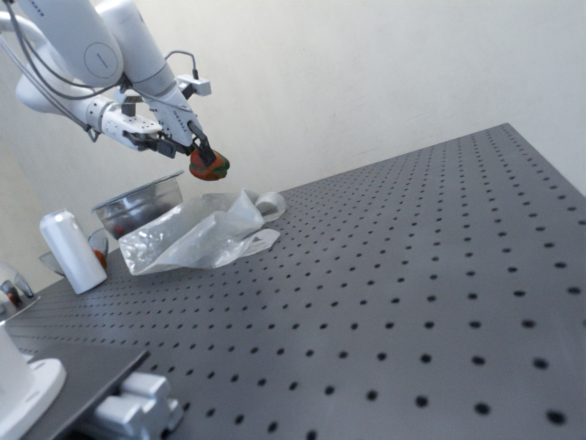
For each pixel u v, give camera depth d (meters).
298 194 0.727
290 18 0.789
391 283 0.239
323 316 0.234
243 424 0.169
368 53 0.743
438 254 0.250
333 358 0.189
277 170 0.971
